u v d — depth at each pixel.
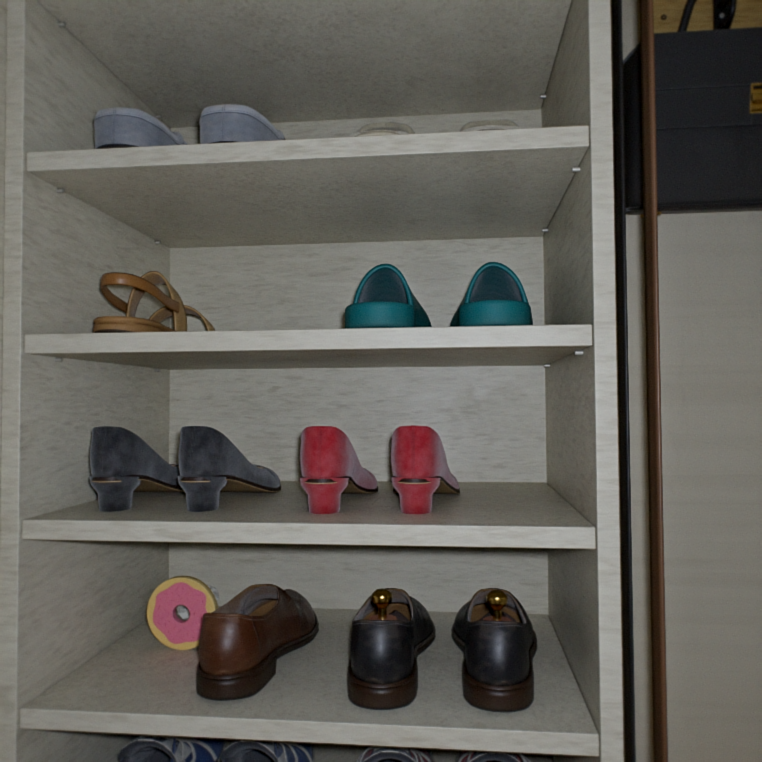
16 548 0.672
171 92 0.922
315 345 0.651
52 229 0.735
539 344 0.629
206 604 0.827
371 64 0.849
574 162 0.673
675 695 0.945
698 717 0.941
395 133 0.691
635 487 0.960
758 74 0.824
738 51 0.822
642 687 0.950
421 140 0.647
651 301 0.637
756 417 0.946
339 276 1.007
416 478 0.686
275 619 0.765
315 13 0.737
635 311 0.968
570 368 0.752
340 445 0.703
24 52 0.690
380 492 0.866
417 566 0.981
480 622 0.667
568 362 0.765
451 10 0.733
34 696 0.696
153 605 0.835
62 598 0.747
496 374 0.978
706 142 0.851
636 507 0.959
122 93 0.892
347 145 0.654
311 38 0.787
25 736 0.681
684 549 0.951
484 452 0.976
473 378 0.981
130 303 0.830
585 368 0.664
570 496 0.760
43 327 0.717
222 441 0.733
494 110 0.985
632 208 0.887
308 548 0.999
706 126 0.840
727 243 0.958
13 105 0.688
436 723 0.635
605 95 0.626
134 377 0.918
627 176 0.885
